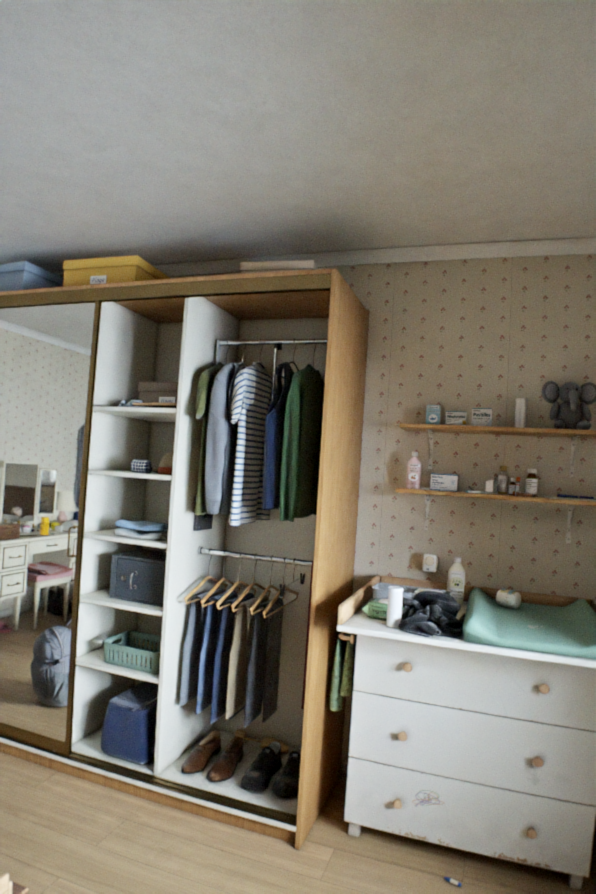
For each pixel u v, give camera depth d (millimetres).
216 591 2670
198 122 1750
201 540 2659
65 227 2632
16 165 2064
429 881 1931
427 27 1299
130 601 2549
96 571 2704
